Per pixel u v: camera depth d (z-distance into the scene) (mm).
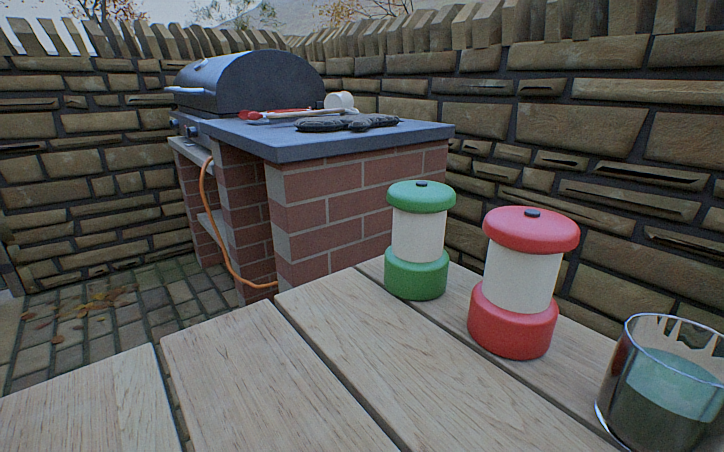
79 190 1748
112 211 1877
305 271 878
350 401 319
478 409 311
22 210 1655
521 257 326
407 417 303
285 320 426
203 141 1299
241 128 949
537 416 304
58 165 1667
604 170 970
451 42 1330
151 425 297
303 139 772
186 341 392
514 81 1128
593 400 319
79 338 1473
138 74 1754
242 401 319
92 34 1594
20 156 1590
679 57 792
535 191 1163
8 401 320
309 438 286
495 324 356
